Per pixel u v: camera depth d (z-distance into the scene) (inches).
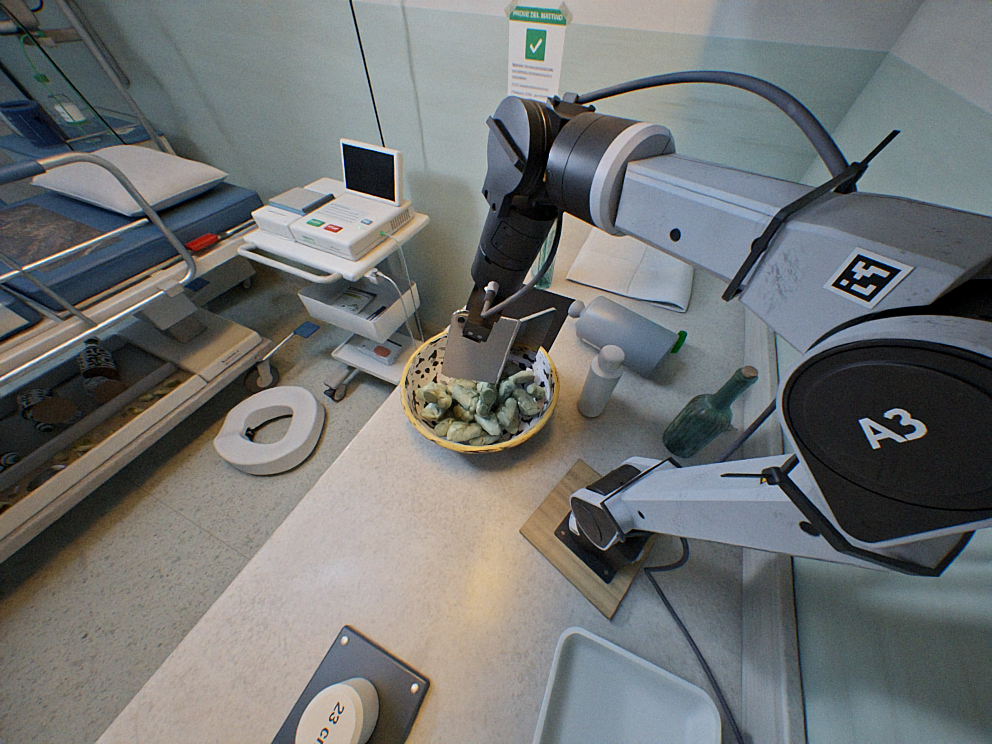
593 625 15.72
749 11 25.80
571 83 33.42
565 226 39.28
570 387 24.45
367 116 45.13
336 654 14.39
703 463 21.03
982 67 15.58
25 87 74.56
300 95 47.15
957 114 15.94
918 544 4.83
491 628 15.53
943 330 3.40
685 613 16.13
